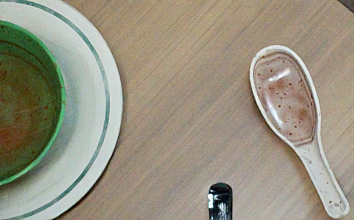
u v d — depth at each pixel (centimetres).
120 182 64.1
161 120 65.2
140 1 67.5
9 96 64.6
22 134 63.9
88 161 62.8
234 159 64.5
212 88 65.8
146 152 64.6
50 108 63.1
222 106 65.4
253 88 64.1
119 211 63.6
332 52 66.4
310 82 64.2
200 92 65.7
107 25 67.0
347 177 64.1
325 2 67.4
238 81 65.9
